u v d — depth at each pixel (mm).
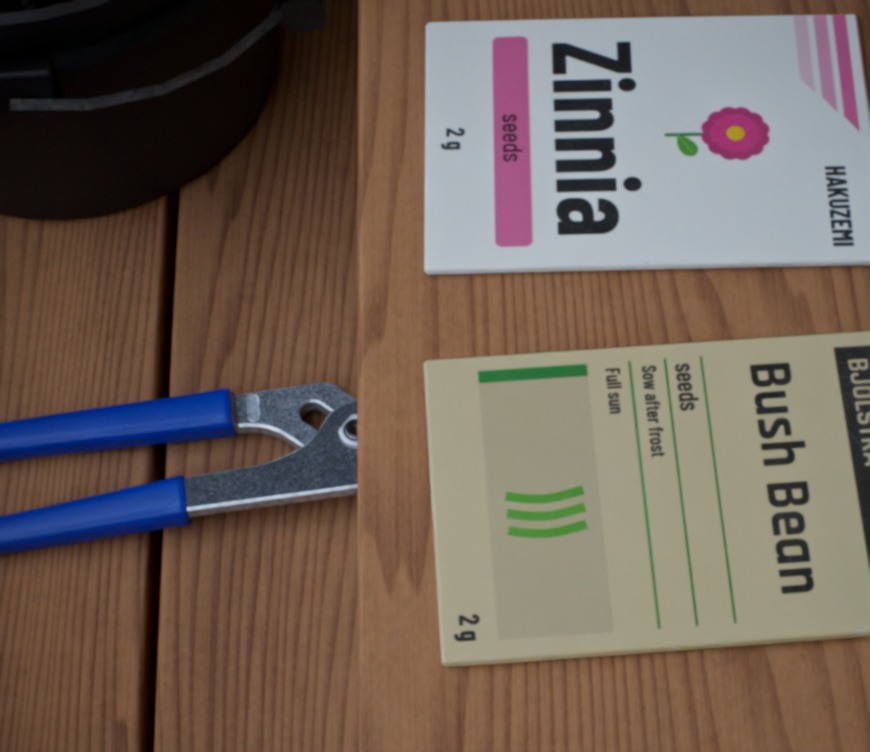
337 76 861
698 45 606
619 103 596
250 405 778
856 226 577
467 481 540
